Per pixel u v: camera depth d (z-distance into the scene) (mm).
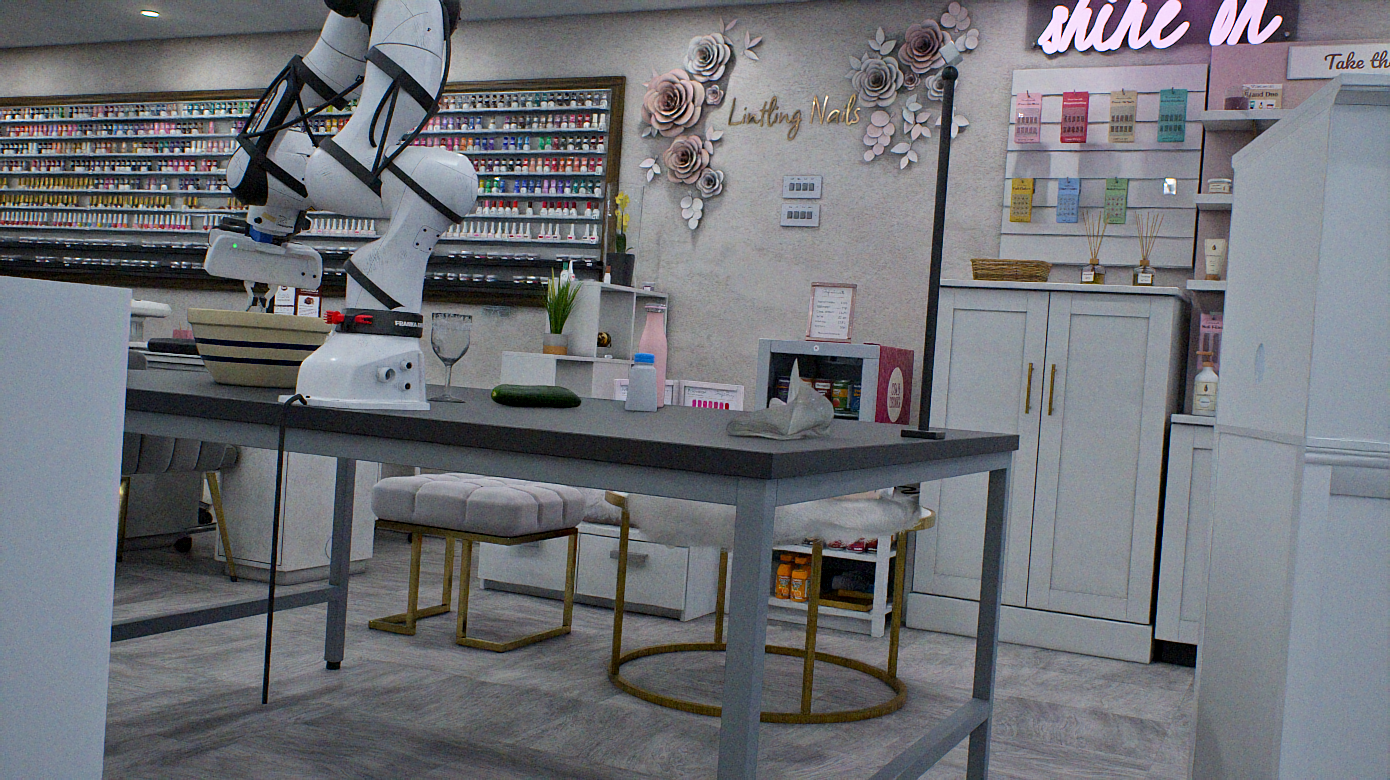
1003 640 4412
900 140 5019
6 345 998
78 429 1060
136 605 4025
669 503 3168
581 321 4923
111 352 1083
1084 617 4303
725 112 5332
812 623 3204
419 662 3554
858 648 4145
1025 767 2970
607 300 5196
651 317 2734
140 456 4132
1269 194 1808
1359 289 1531
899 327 5012
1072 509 4340
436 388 3004
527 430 1665
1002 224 4812
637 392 2486
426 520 3824
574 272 5617
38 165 6995
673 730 3069
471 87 5832
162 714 2909
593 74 5597
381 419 1767
